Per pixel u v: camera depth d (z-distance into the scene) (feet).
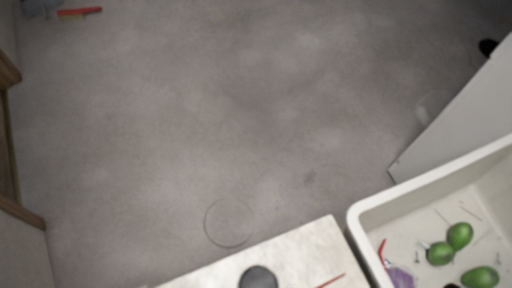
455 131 3.955
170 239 5.192
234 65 6.572
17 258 4.174
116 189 5.516
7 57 5.989
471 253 3.356
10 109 6.130
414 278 3.263
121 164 5.698
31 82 6.379
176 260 5.068
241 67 6.553
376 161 5.755
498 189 3.349
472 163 2.710
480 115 3.531
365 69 6.551
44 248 5.027
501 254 3.345
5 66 5.928
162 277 4.967
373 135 5.960
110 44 6.762
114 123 6.021
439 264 3.127
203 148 5.832
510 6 7.356
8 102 6.191
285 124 6.040
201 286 2.144
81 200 5.435
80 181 5.568
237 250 5.131
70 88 6.321
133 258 5.075
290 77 6.464
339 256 2.226
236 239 5.198
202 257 5.088
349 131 5.990
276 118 6.090
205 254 5.104
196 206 5.407
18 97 6.239
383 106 6.208
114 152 5.788
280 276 2.172
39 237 5.001
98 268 5.008
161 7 7.184
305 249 2.243
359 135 5.958
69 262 5.035
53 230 5.228
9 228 4.255
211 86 6.366
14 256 4.123
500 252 3.354
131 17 7.063
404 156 5.059
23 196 5.447
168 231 5.242
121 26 6.959
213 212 5.368
